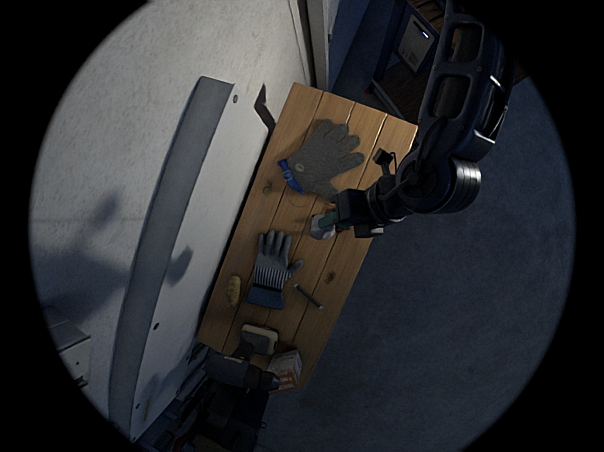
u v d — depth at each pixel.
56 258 0.310
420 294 1.553
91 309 0.414
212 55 0.468
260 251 0.721
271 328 0.736
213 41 0.450
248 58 0.597
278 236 0.708
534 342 1.460
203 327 0.772
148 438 0.649
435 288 1.539
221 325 0.764
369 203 0.344
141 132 0.389
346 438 1.657
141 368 0.515
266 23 0.594
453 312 1.531
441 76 0.232
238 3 0.456
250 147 0.647
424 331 1.559
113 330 0.498
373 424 1.628
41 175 0.245
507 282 1.478
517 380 1.483
